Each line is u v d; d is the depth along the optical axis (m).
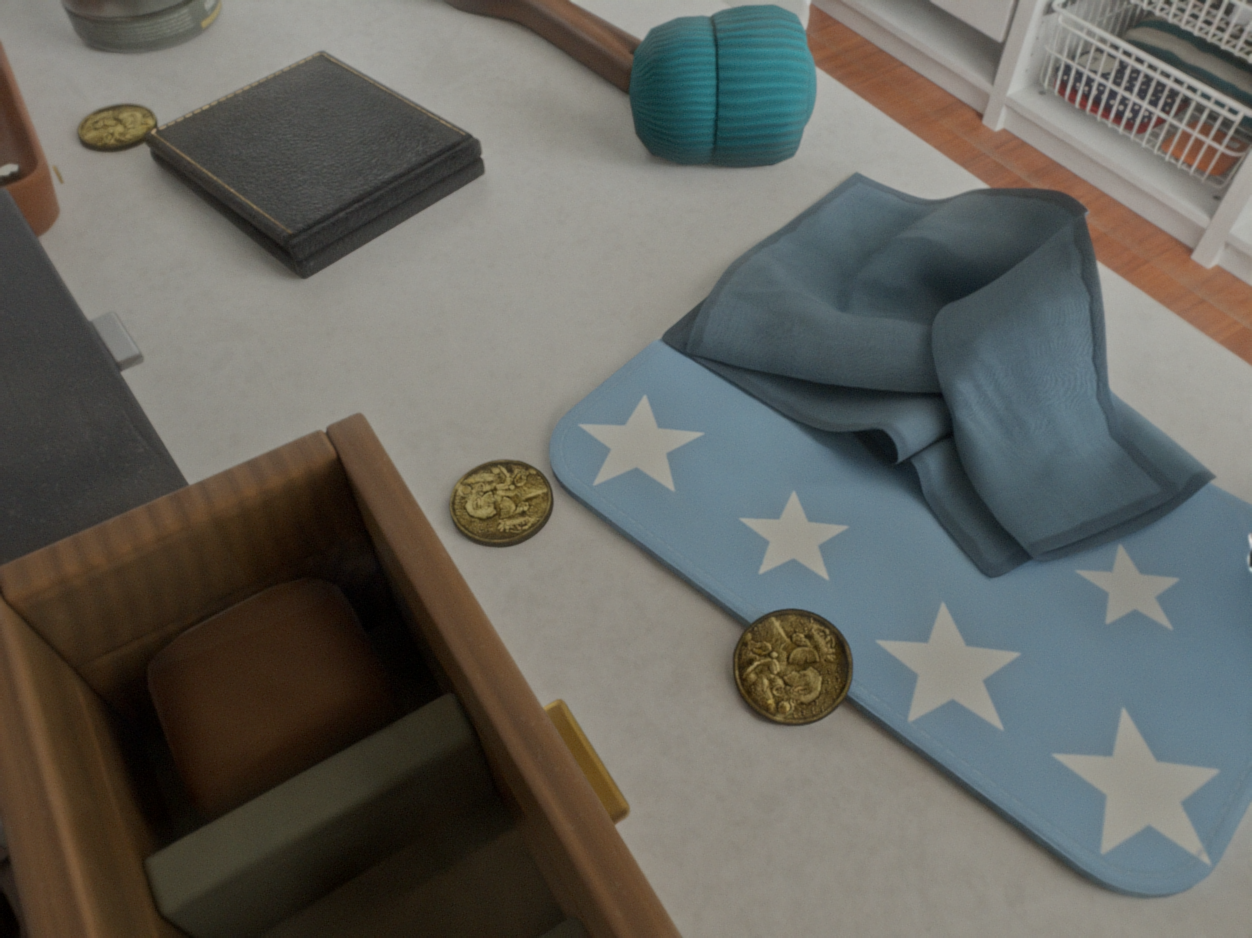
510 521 0.325
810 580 0.309
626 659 0.298
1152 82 1.863
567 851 0.181
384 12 0.524
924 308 0.381
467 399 0.361
